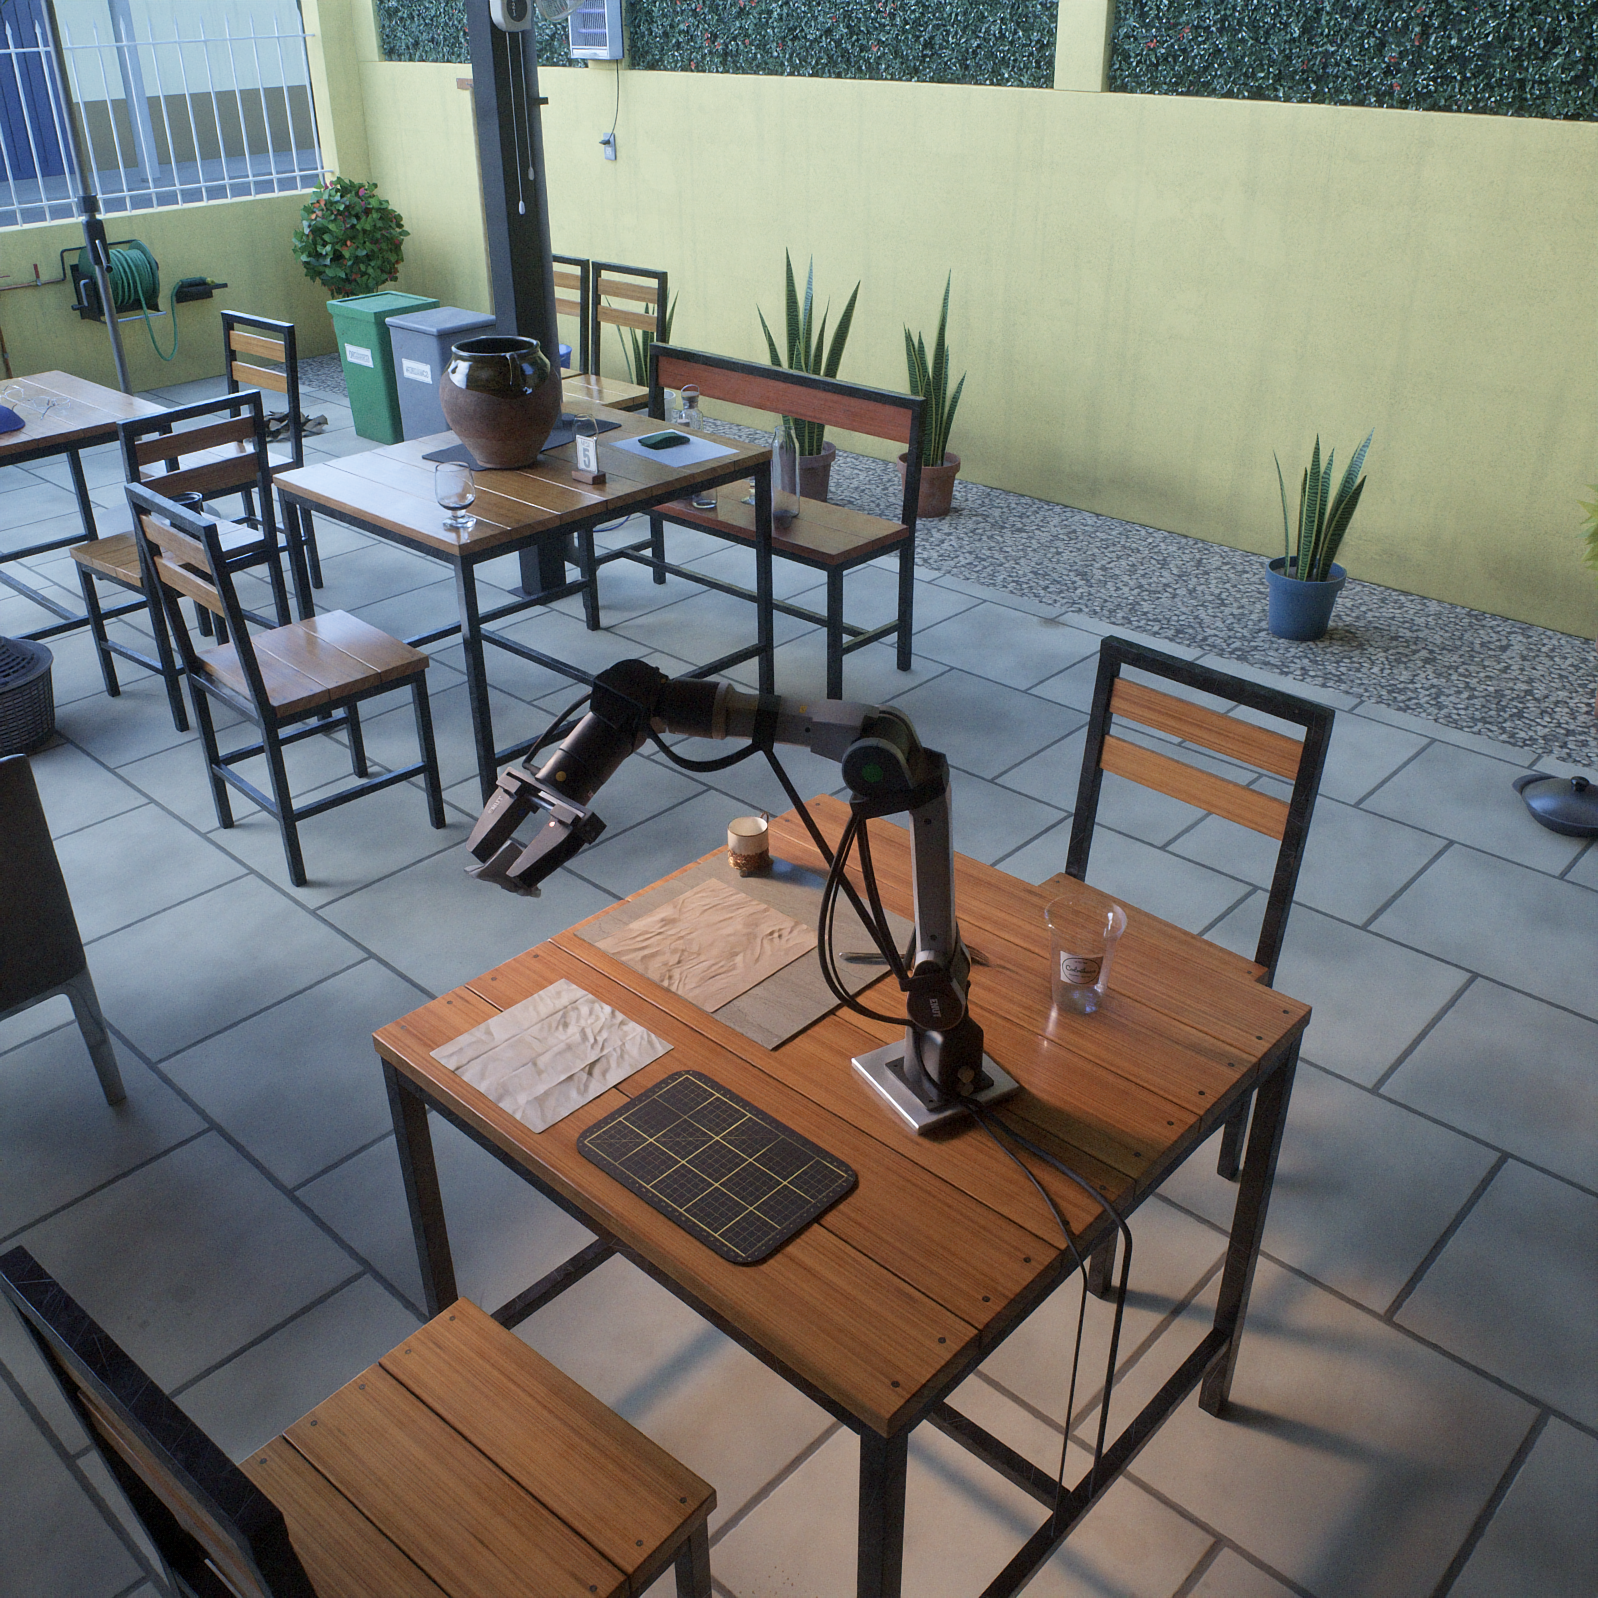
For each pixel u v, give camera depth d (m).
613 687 1.472
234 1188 2.549
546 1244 2.434
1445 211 4.424
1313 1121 2.676
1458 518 4.734
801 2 5.774
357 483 3.688
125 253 7.044
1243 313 4.982
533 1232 2.458
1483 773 3.828
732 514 4.290
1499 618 4.744
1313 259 4.752
